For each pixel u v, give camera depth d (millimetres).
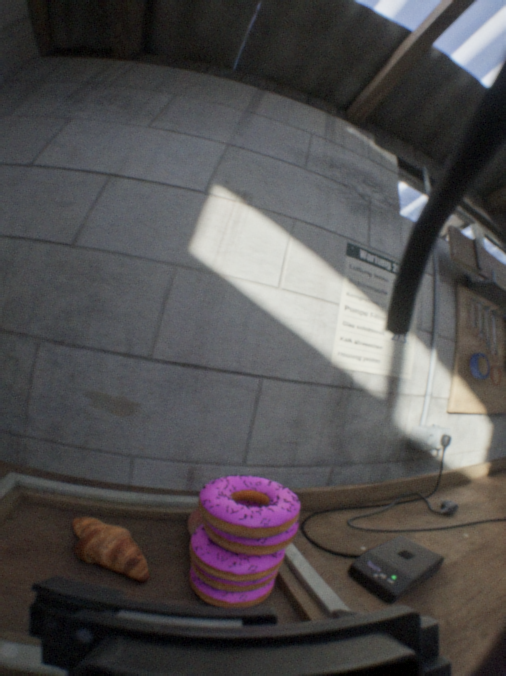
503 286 849
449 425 817
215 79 621
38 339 448
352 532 456
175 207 560
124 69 508
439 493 673
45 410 440
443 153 940
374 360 701
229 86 637
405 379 745
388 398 719
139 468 495
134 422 502
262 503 251
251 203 624
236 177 616
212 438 553
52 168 456
